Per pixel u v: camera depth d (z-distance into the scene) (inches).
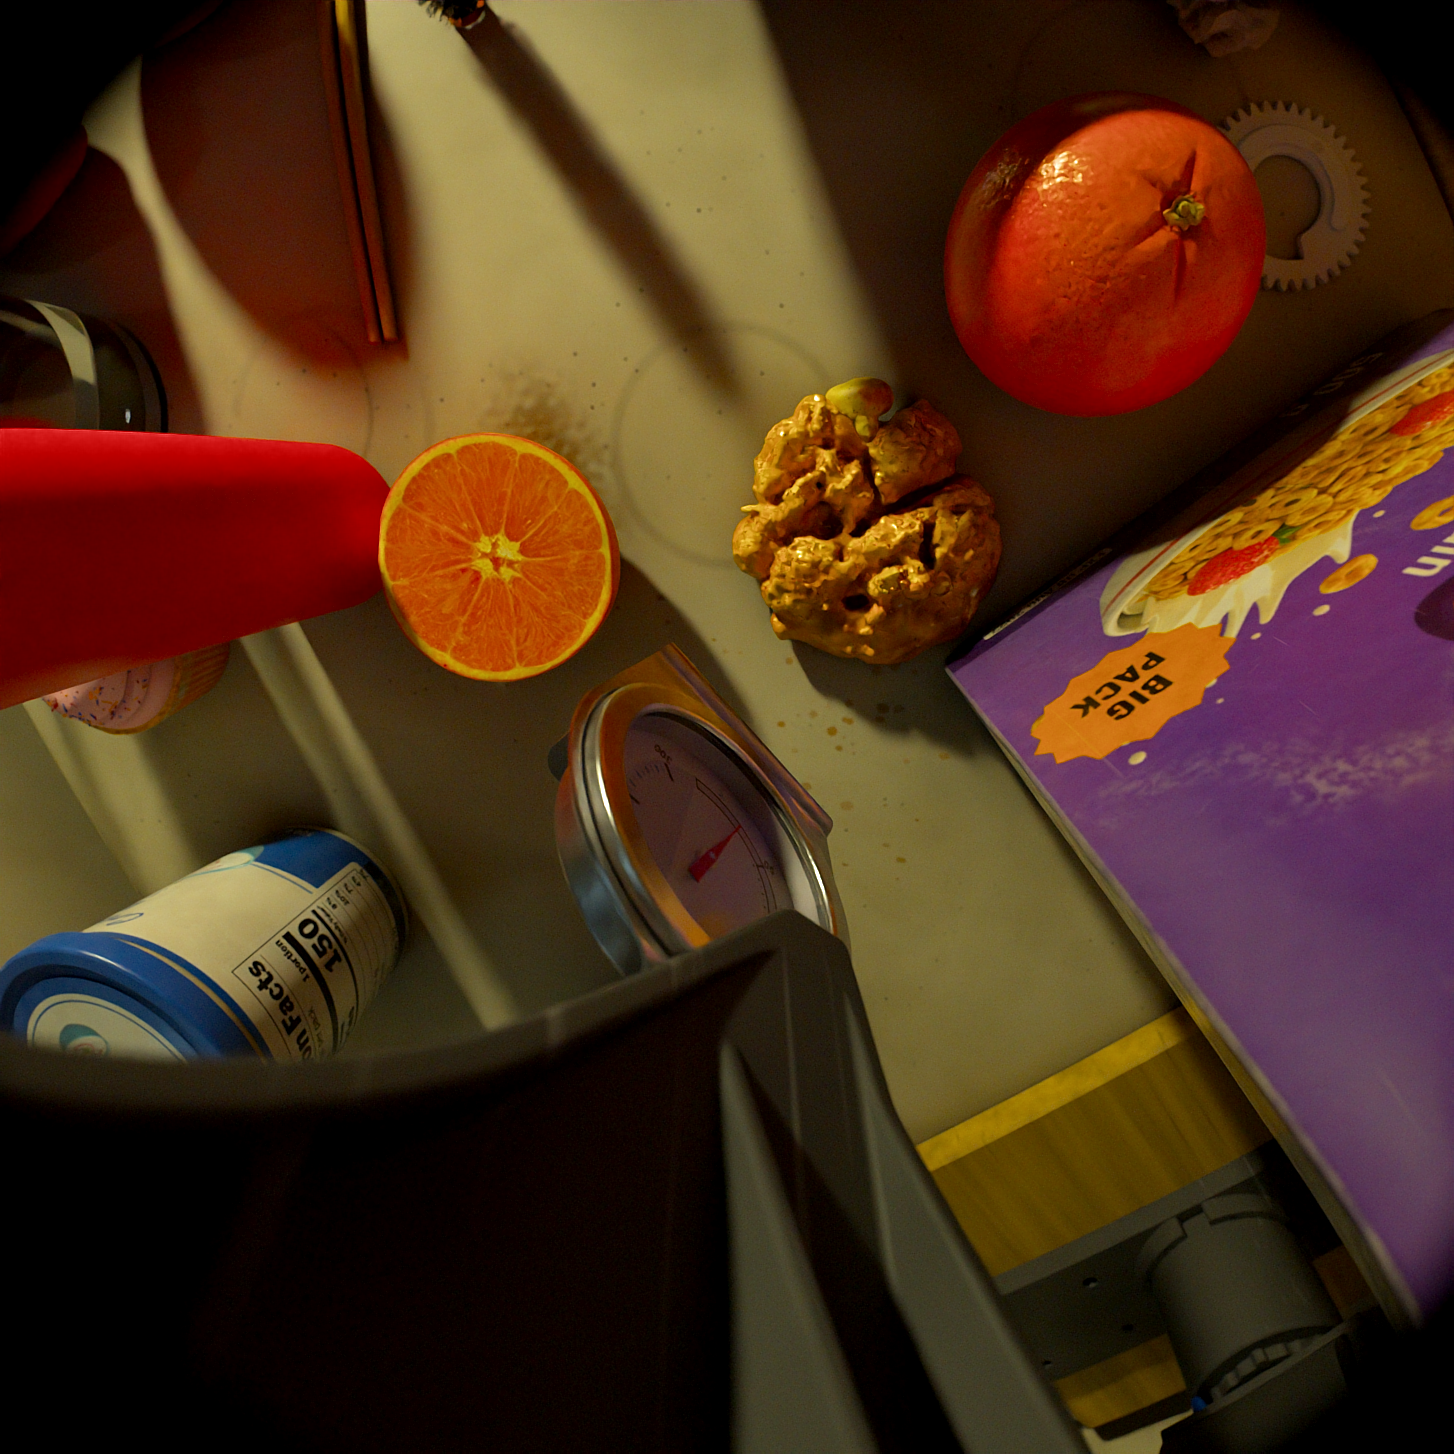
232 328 9.50
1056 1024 11.50
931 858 10.89
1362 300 8.57
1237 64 7.94
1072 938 11.09
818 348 9.21
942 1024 11.61
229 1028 7.39
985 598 9.88
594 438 9.65
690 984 3.08
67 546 5.08
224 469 7.01
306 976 8.92
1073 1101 11.12
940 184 8.62
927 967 11.36
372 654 10.59
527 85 8.55
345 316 9.40
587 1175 2.26
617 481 9.77
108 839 11.74
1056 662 7.33
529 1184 2.12
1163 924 3.71
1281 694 4.51
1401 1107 2.24
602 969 11.71
